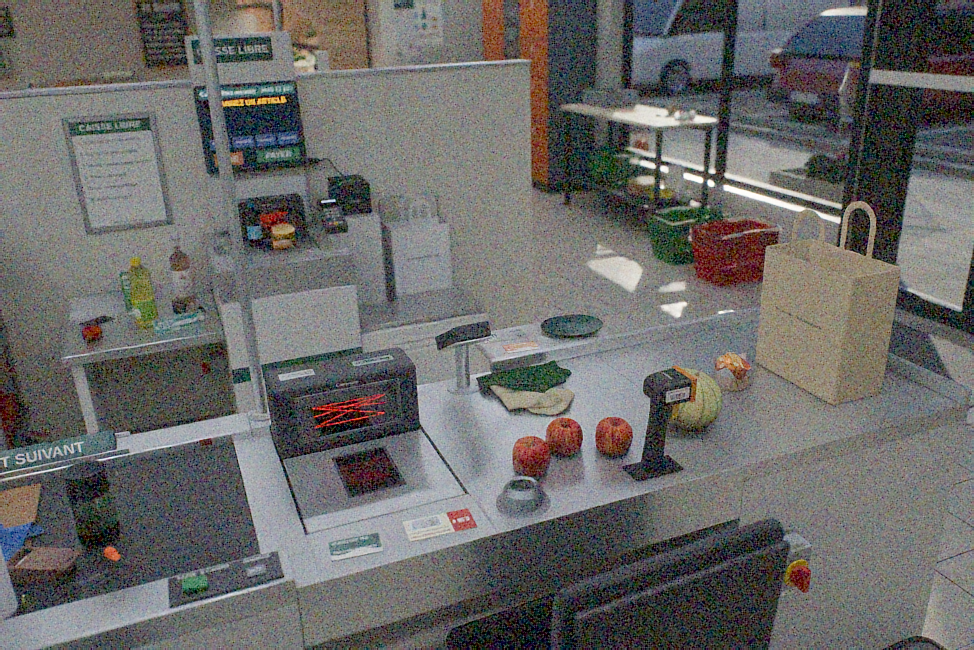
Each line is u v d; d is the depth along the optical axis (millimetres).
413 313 3379
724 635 1360
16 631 1191
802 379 1878
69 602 1277
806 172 5952
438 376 3438
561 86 7407
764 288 1946
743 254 5098
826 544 1764
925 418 1750
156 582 1284
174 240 3235
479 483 1556
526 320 4205
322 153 3534
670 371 1542
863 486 1746
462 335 1796
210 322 3139
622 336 2122
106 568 1333
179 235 3422
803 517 1705
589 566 2030
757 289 5081
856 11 10903
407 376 1714
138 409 3597
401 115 3610
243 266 1666
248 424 1763
